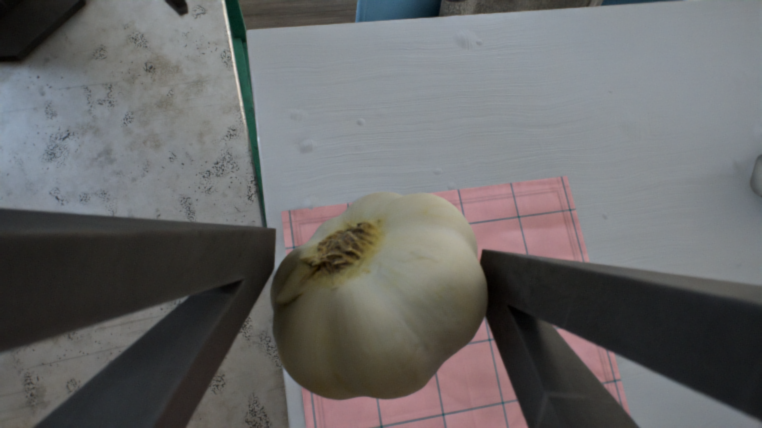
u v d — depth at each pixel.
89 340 0.401
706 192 0.403
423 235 0.090
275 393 0.407
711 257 0.388
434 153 0.383
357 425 0.325
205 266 0.070
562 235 0.377
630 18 0.439
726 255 0.390
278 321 0.094
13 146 0.434
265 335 0.418
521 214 0.377
